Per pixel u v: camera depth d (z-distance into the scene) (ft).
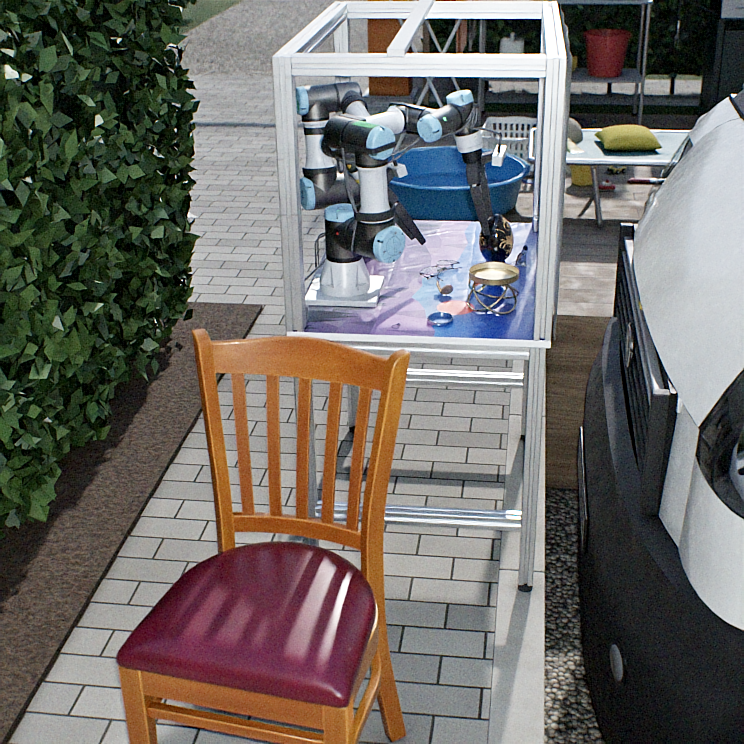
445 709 8.128
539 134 10.327
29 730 7.999
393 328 8.583
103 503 10.604
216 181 20.662
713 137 11.244
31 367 9.389
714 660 7.592
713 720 7.669
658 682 8.103
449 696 8.250
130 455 11.420
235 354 7.082
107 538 10.072
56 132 9.654
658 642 8.082
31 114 8.580
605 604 9.098
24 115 8.488
